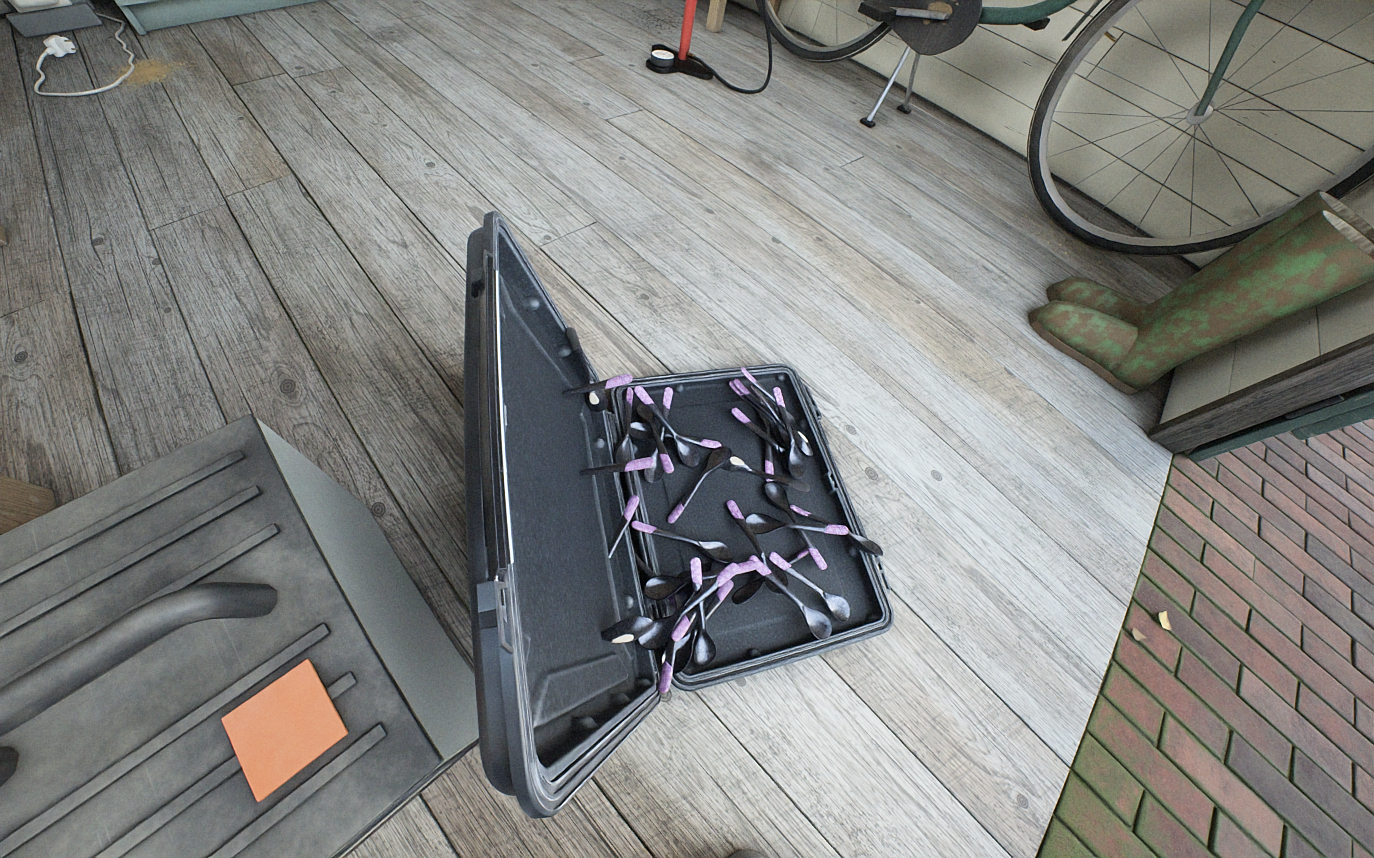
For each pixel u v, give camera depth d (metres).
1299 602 0.625
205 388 0.562
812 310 0.788
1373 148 0.671
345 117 0.928
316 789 0.190
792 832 0.411
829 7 1.462
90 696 0.190
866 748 0.458
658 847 0.393
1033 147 1.056
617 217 0.848
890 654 0.512
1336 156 0.849
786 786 0.432
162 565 0.228
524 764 0.167
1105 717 0.501
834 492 0.590
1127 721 0.503
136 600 0.216
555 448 0.404
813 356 0.733
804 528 0.544
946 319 0.838
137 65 0.959
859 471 0.635
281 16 1.178
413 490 0.536
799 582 0.534
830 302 0.807
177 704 0.197
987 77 1.259
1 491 0.405
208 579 0.229
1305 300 0.553
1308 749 0.506
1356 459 0.830
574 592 0.344
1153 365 0.745
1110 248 1.051
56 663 0.157
